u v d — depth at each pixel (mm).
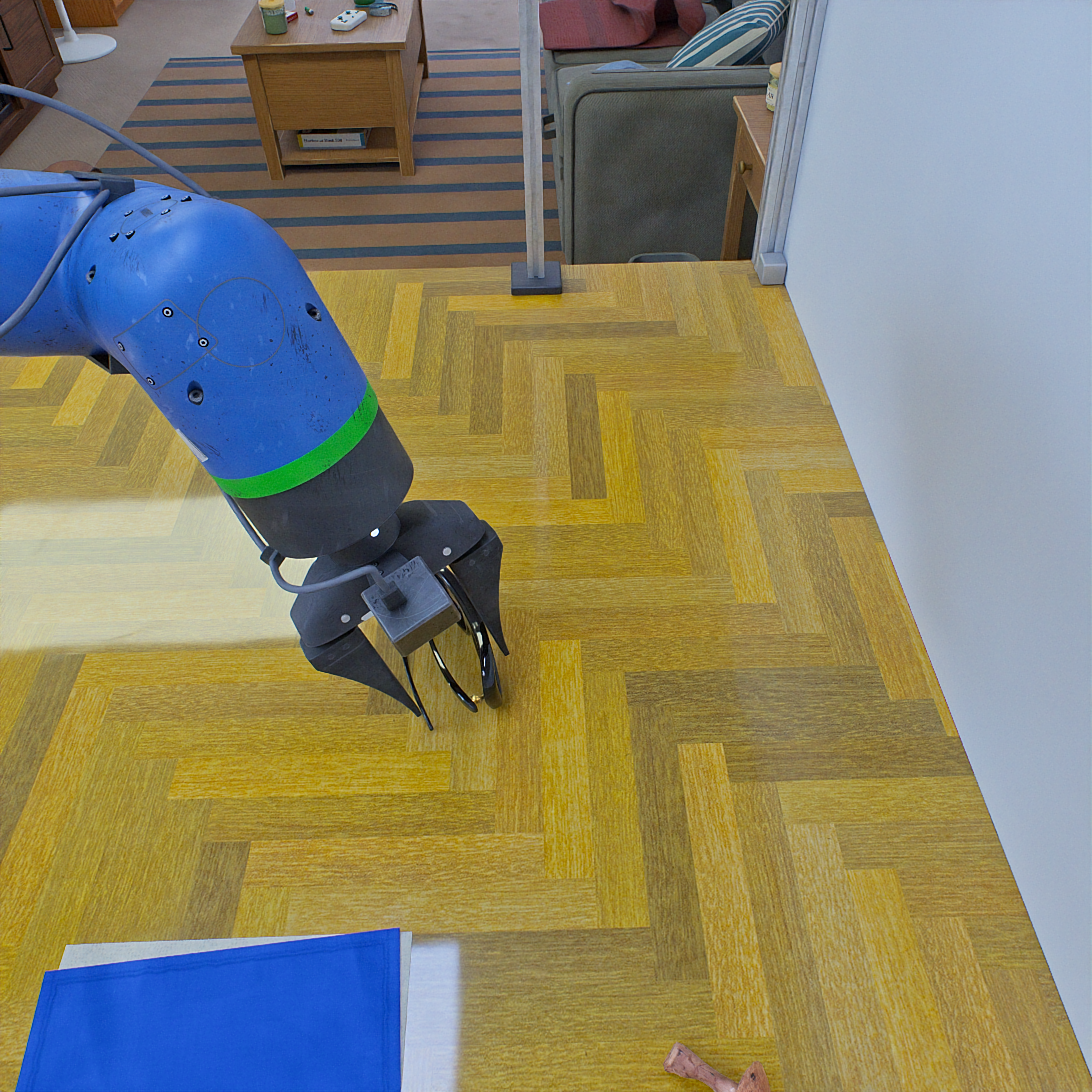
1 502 864
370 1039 536
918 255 722
